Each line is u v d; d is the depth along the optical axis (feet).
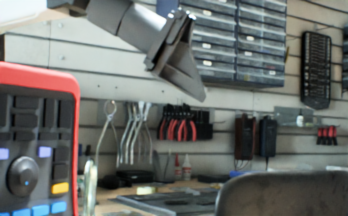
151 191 4.769
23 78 1.270
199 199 4.551
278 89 7.568
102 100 5.713
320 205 3.359
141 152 6.051
